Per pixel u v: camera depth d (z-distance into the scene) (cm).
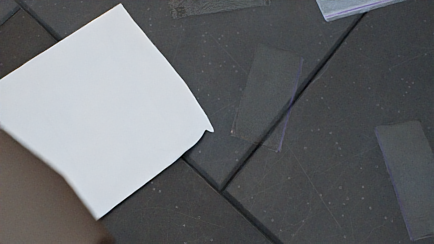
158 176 97.9
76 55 109.1
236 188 97.1
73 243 26.5
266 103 105.3
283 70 108.9
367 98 106.2
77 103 103.7
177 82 106.9
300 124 103.3
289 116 104.0
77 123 101.6
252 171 98.7
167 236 92.8
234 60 109.9
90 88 105.4
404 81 108.2
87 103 103.7
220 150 100.5
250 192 96.8
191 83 107.2
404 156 100.5
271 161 99.6
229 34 112.8
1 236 25.8
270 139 101.7
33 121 101.9
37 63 107.8
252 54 110.6
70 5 115.9
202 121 102.7
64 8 115.5
